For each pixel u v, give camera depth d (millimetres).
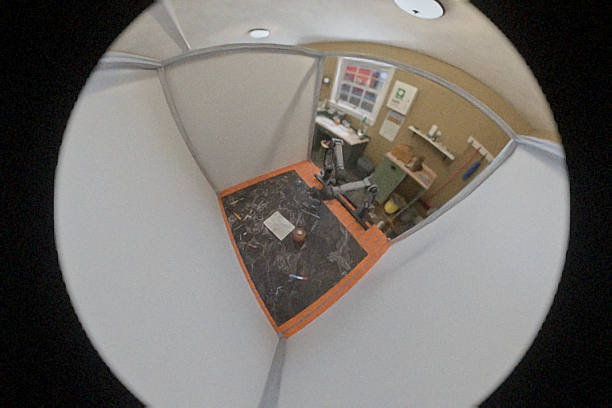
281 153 1179
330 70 1994
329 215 1052
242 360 197
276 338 493
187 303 182
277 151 1134
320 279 761
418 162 1393
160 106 281
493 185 224
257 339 344
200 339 145
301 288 716
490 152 725
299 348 373
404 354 126
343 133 2167
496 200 182
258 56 469
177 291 175
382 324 253
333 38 1333
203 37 712
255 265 755
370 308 374
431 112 1170
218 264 455
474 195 329
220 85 490
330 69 1979
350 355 210
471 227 246
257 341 334
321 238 926
